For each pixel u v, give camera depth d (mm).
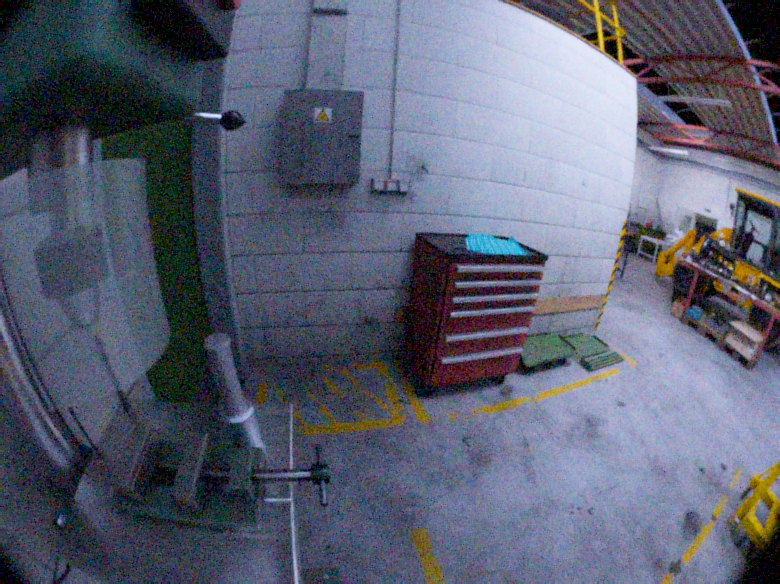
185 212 1276
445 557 867
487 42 1421
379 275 1923
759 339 1478
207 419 327
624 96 1703
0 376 109
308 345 2017
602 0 1873
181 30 91
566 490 1099
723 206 4770
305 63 1318
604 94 1677
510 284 1499
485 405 1754
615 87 1658
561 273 2258
